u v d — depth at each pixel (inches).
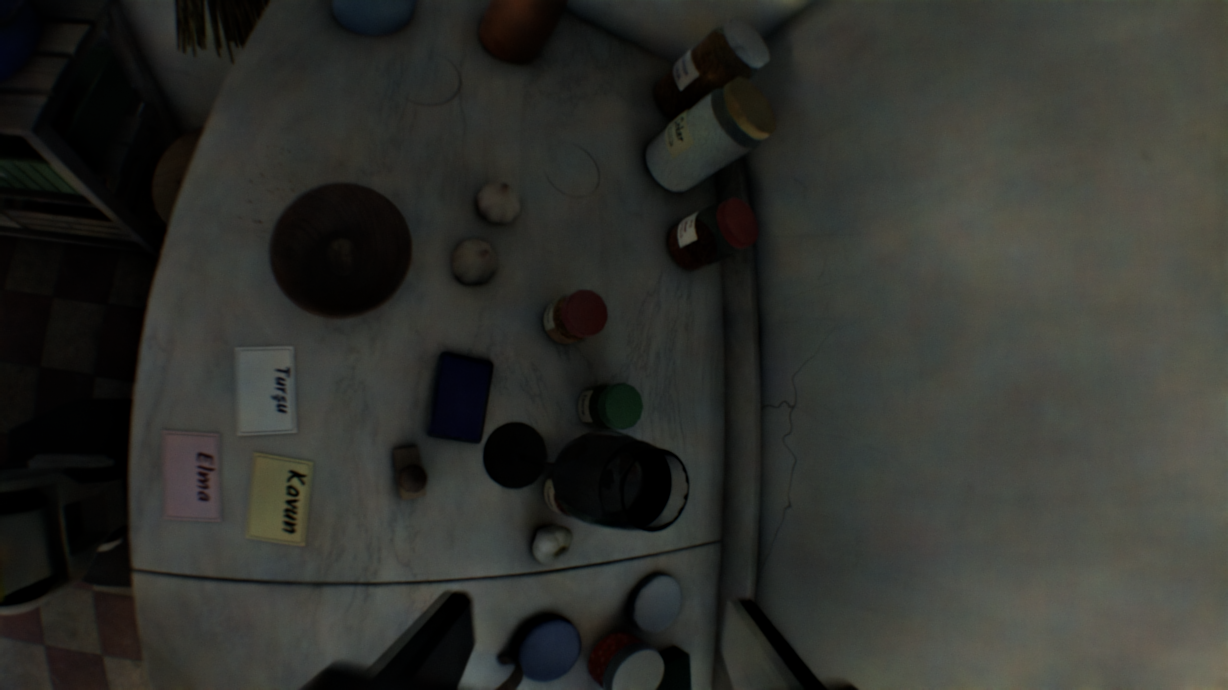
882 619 15.32
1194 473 6.18
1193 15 4.86
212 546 11.32
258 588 11.93
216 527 11.55
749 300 24.51
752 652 3.52
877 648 15.09
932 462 15.03
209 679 9.92
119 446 24.47
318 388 14.49
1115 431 8.88
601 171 23.04
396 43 17.55
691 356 24.48
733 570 22.61
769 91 25.09
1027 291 12.24
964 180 14.54
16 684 14.04
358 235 15.82
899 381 16.90
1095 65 8.81
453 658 3.71
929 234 16.05
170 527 10.56
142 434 10.52
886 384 17.45
